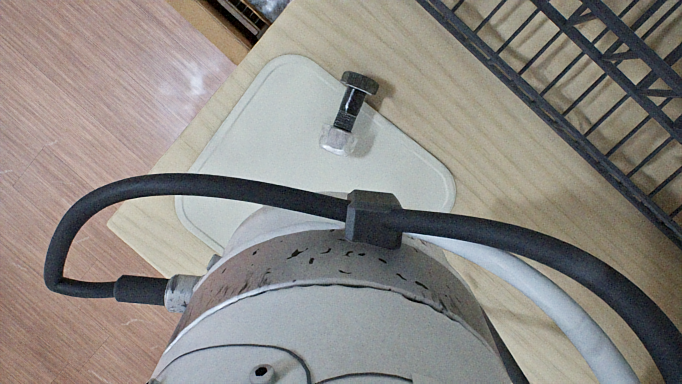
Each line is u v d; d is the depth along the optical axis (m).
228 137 0.324
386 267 0.089
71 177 1.276
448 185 0.320
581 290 0.326
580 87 0.307
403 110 0.316
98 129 1.253
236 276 0.092
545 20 0.303
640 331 0.062
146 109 1.237
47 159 1.272
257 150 0.324
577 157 0.314
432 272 0.096
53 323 1.339
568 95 0.309
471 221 0.084
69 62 1.232
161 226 0.338
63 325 1.338
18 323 1.345
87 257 1.305
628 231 0.319
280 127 0.321
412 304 0.081
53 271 0.126
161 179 0.097
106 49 1.222
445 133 0.317
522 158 0.316
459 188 0.321
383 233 0.095
